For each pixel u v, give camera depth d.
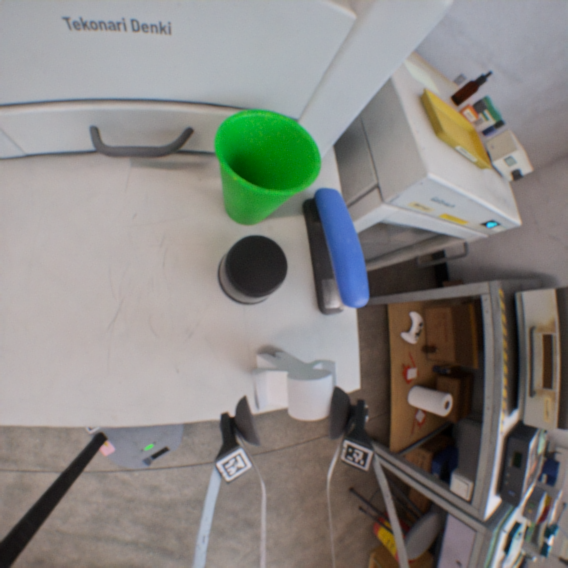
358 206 0.401
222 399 0.209
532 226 0.836
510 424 0.515
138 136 0.174
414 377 1.040
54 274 0.162
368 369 1.163
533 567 0.492
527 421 0.459
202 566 0.058
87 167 0.183
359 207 0.398
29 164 0.156
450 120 0.324
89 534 0.533
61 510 0.515
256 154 0.195
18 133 0.117
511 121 0.530
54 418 0.142
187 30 0.093
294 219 0.266
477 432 1.076
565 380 0.388
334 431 0.126
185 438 0.793
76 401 0.154
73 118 0.128
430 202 0.331
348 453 0.111
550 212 0.739
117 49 0.091
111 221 0.190
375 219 0.403
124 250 0.193
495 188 0.363
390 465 0.902
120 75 0.110
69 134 0.143
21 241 0.150
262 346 0.232
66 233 0.170
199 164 0.232
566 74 0.299
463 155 0.316
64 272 0.167
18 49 0.063
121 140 0.172
